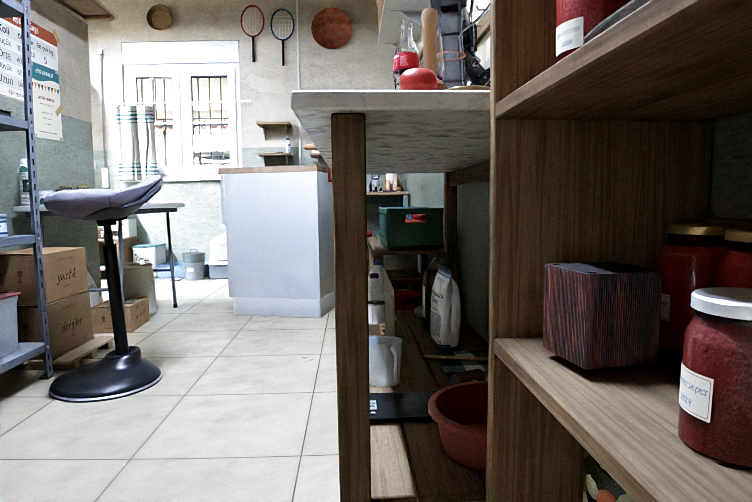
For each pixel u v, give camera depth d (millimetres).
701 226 626
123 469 1317
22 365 2112
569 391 542
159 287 4286
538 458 786
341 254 818
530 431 780
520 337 764
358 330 832
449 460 1056
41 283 2002
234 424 1603
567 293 603
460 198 2597
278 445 1461
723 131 735
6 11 1825
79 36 3185
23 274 2088
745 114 689
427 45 909
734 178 715
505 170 737
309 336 2668
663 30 338
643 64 426
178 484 1249
